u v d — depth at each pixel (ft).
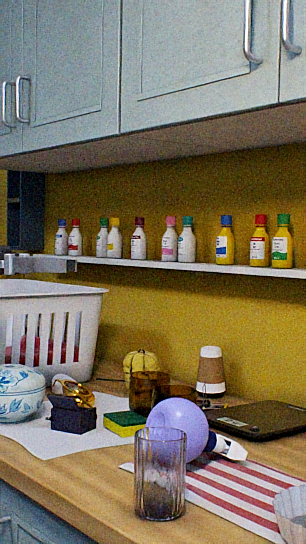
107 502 2.909
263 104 3.315
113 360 6.241
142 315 5.875
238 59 3.442
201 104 3.668
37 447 3.639
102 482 3.146
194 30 3.701
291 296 4.554
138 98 4.101
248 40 3.246
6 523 3.586
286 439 3.888
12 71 5.431
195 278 5.319
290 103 3.260
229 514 2.788
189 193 5.355
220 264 4.766
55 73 4.894
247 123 3.778
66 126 4.788
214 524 2.705
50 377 5.091
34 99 5.134
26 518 3.403
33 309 4.913
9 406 3.971
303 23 3.110
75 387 4.842
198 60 3.680
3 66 5.557
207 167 5.184
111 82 4.338
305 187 4.442
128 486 3.102
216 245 4.798
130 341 6.024
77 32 4.648
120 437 3.858
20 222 7.041
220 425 3.983
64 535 3.106
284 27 3.055
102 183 6.325
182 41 3.782
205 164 5.201
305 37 3.103
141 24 4.063
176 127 3.959
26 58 5.239
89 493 3.007
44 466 3.350
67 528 3.084
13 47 5.409
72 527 3.049
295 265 4.522
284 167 4.580
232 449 3.426
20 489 3.296
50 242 7.121
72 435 3.879
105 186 6.286
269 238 4.522
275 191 4.647
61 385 4.811
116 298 6.182
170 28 3.862
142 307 5.873
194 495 2.973
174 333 5.537
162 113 3.935
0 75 5.604
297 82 3.145
